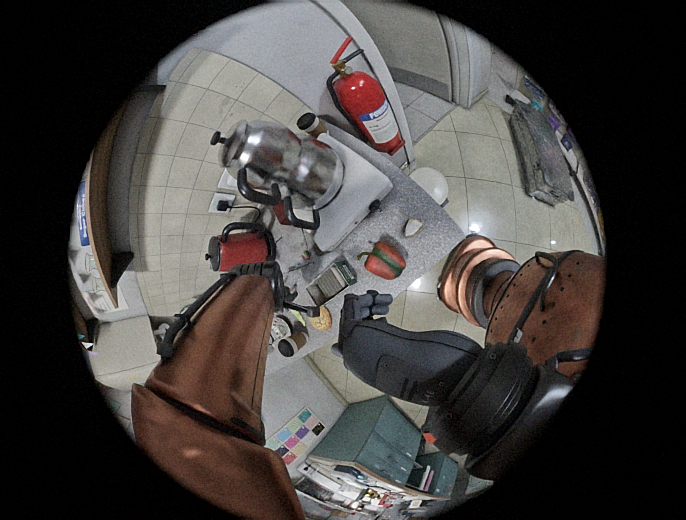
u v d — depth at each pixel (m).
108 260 0.145
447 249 0.332
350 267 0.459
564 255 0.080
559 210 0.397
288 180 0.278
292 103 0.342
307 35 0.123
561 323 0.050
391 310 1.305
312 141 0.270
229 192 0.482
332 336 0.511
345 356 0.101
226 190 0.467
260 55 0.141
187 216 0.414
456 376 0.052
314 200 0.341
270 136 0.196
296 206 0.356
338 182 0.346
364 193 0.349
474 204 0.903
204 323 0.074
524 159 0.510
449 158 0.936
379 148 0.595
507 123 0.517
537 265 0.153
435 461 0.821
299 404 1.289
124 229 0.206
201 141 0.267
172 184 0.289
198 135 0.245
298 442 0.931
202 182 0.372
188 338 0.059
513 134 0.521
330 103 0.412
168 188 0.285
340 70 0.233
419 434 1.055
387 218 0.396
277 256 0.598
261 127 0.183
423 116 0.950
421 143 1.023
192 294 0.717
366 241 0.429
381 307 0.154
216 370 0.051
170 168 0.248
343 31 0.127
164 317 0.620
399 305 1.269
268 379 1.301
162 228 0.352
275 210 0.513
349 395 1.597
